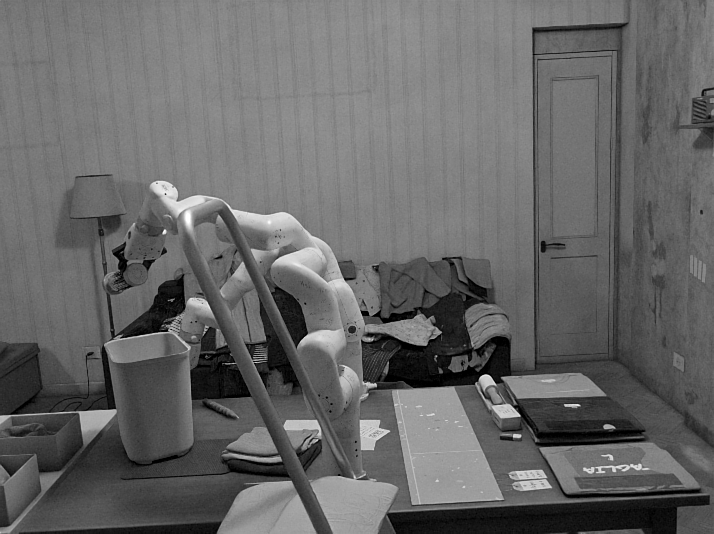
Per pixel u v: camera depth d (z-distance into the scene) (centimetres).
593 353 477.6
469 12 425.1
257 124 435.6
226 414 213.9
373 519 119.8
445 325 382.3
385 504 124.9
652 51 390.4
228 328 96.1
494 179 443.4
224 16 424.0
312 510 100.5
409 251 451.1
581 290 469.8
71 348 460.2
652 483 156.3
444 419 202.8
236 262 418.6
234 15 423.9
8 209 443.4
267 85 431.5
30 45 425.7
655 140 392.7
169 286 430.1
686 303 366.2
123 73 429.3
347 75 430.9
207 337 376.7
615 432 183.3
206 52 427.6
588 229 463.7
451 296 408.4
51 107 432.4
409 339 371.5
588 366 467.2
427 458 177.9
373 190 443.8
